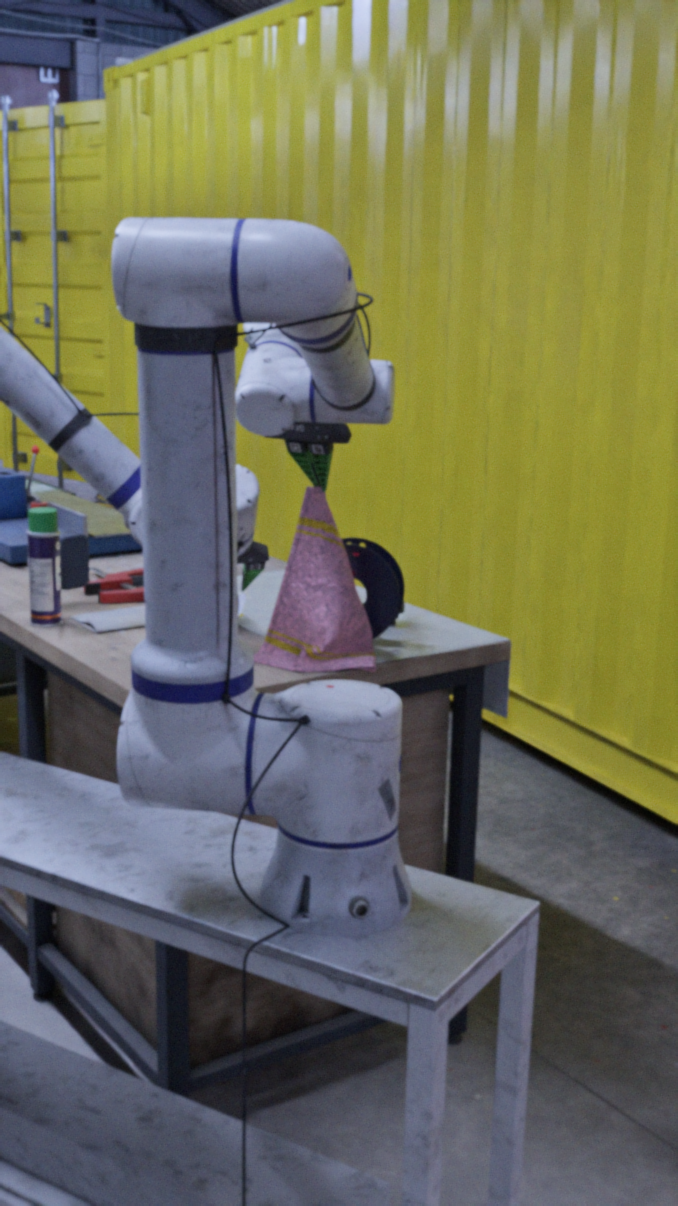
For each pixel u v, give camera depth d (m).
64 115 8.009
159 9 15.242
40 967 2.996
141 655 1.694
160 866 1.885
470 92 4.398
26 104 14.696
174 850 1.937
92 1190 2.038
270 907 1.741
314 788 1.678
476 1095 2.711
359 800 1.681
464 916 1.757
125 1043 2.629
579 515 4.143
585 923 3.439
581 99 3.916
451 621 2.812
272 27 5.716
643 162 3.713
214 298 1.539
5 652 4.333
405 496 5.023
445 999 1.578
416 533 4.994
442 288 4.723
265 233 1.524
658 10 3.609
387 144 4.908
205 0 15.448
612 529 3.973
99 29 14.672
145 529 1.652
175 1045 2.462
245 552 2.514
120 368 7.865
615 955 3.279
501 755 4.616
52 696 2.843
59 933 2.982
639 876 3.711
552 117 4.054
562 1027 2.962
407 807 2.727
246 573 2.593
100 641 2.623
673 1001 3.074
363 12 5.010
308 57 5.474
